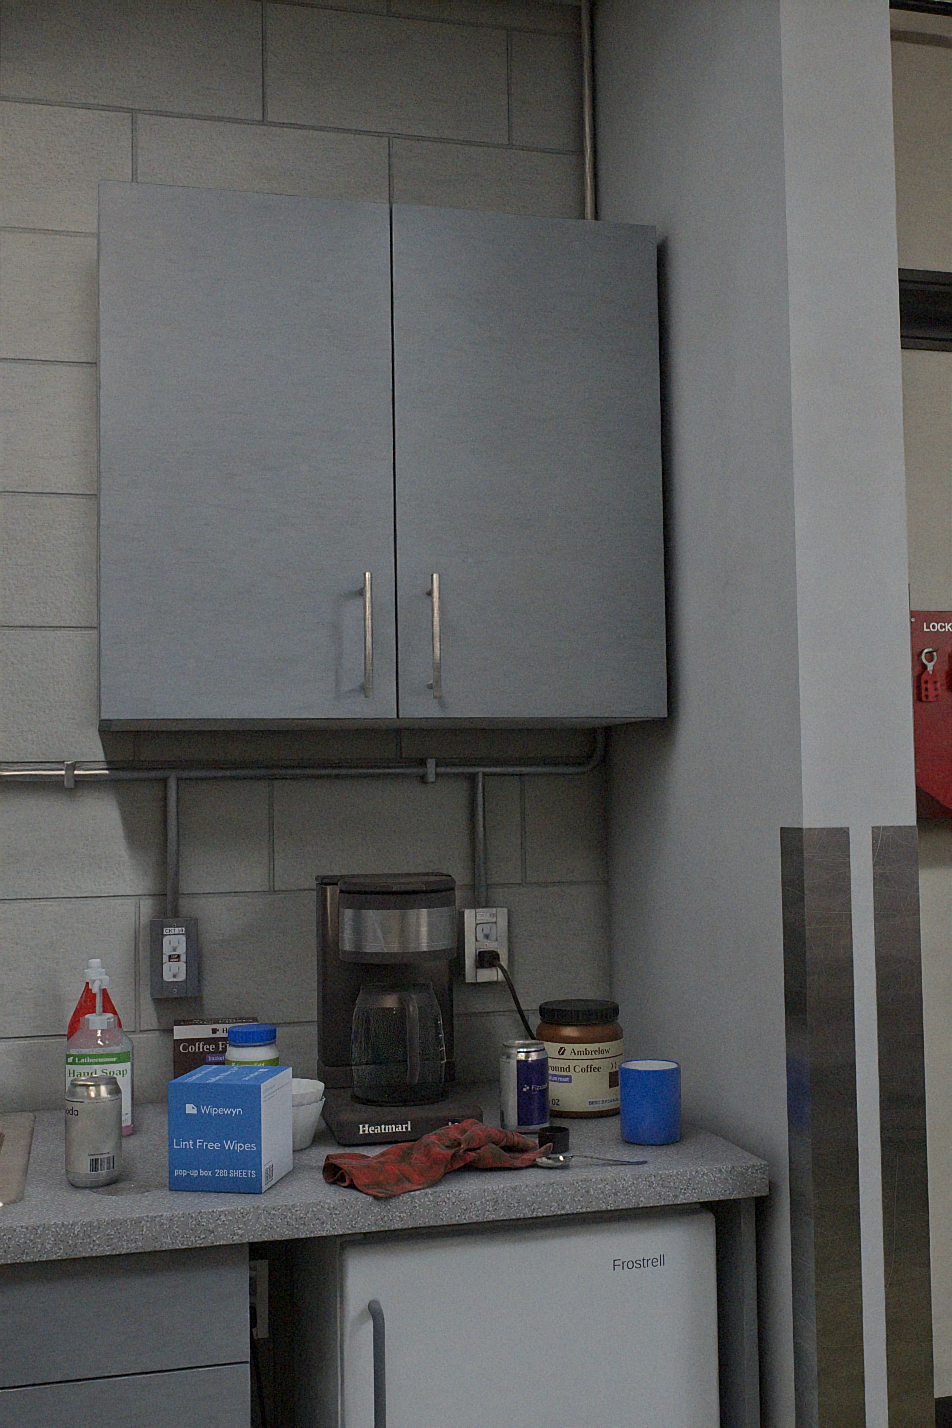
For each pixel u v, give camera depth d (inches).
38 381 89.66
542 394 83.80
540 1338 71.06
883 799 71.66
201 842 90.58
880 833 71.46
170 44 92.78
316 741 92.68
